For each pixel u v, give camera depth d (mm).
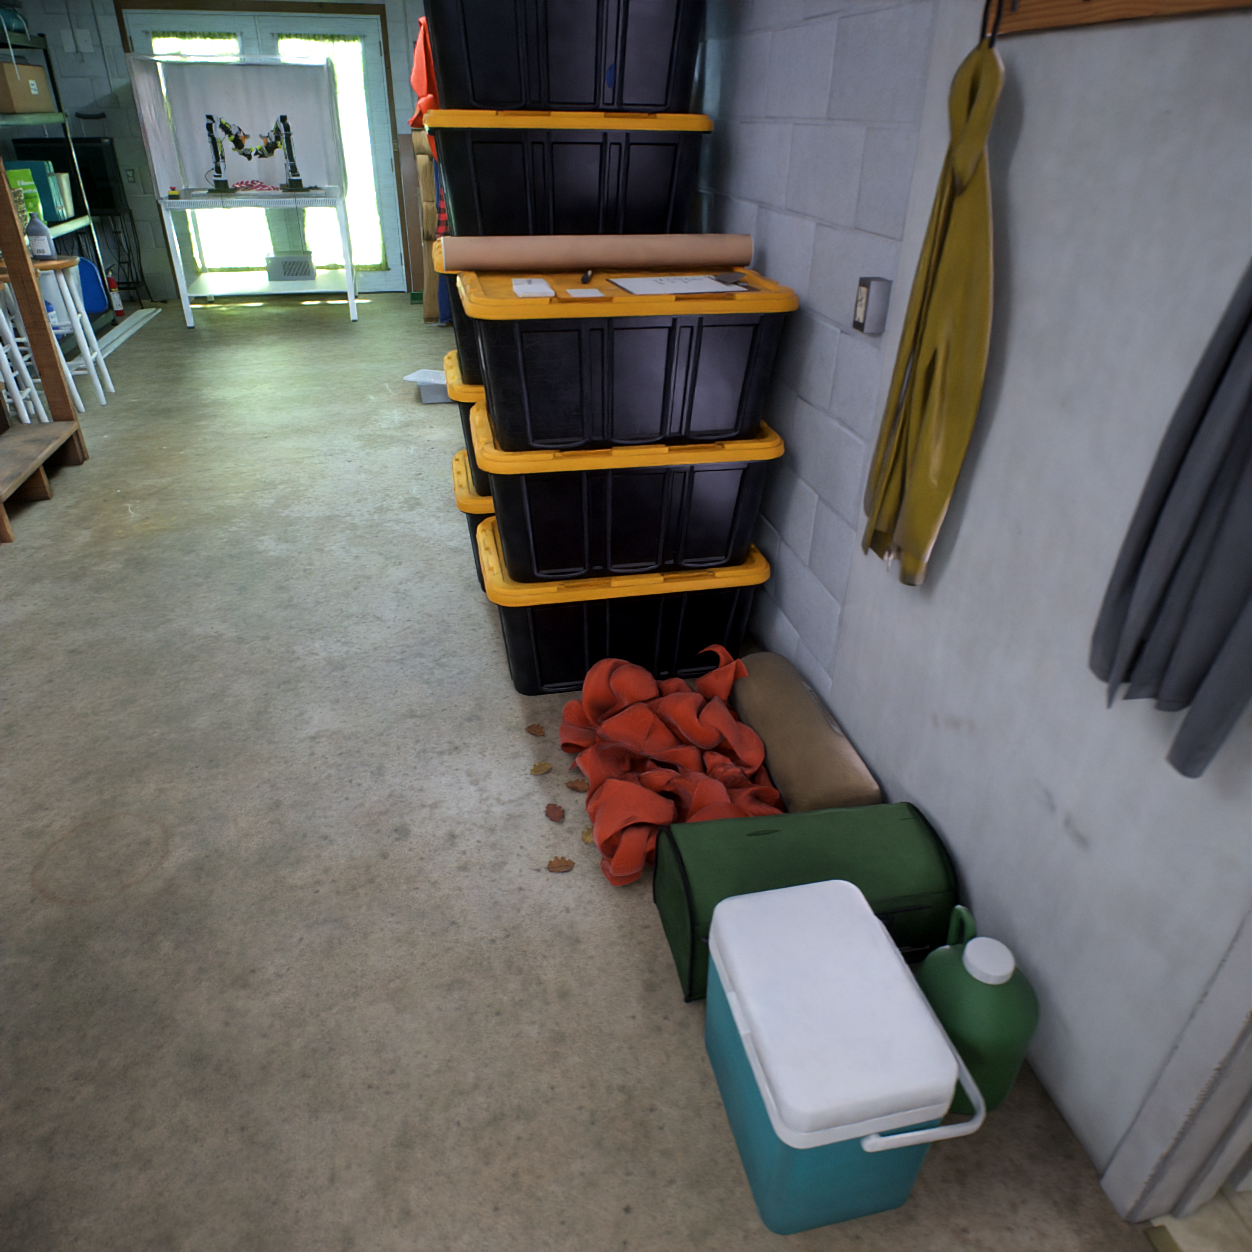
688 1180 1351
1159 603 1025
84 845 1935
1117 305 1173
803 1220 1268
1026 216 1333
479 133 2251
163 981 1639
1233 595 951
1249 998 1050
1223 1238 1281
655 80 2298
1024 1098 1472
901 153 1652
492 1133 1408
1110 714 1260
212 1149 1374
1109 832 1283
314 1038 1546
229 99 6638
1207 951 1122
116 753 2212
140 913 1776
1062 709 1362
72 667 2544
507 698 2453
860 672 2048
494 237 2175
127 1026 1556
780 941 1336
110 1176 1333
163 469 3929
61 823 1992
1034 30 1269
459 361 2621
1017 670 1465
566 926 1773
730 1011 1341
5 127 6372
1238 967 1062
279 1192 1321
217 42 6558
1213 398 994
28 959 1672
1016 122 1333
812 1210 1256
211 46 6557
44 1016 1567
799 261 2155
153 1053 1512
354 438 4332
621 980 1665
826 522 2145
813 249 2078
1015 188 1351
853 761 1962
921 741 1800
